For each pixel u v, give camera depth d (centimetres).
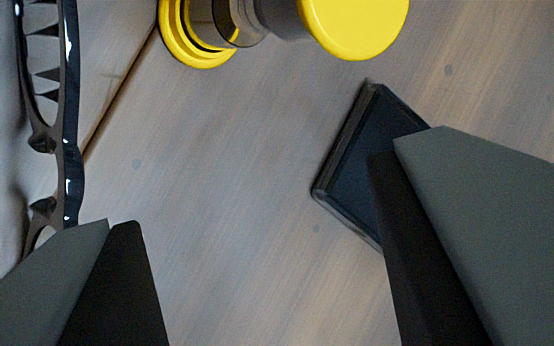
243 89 33.5
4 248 30.5
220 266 33.5
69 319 5.2
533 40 38.6
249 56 33.6
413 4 36.2
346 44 23.9
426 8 36.4
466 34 37.3
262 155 34.0
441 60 36.8
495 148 5.8
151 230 32.4
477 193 5.1
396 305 6.4
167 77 32.4
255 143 33.8
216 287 33.5
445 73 37.0
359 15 24.0
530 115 38.7
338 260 35.5
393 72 36.0
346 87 35.2
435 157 5.9
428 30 36.5
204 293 33.4
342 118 35.2
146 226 32.4
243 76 33.5
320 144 34.9
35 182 30.8
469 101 37.5
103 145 31.6
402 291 5.4
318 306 35.2
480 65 37.6
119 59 31.7
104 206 31.7
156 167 32.4
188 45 31.6
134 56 31.9
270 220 34.2
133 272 6.2
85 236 6.4
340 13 23.7
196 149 33.0
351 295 35.8
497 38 37.9
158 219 32.5
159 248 32.6
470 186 5.2
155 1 32.1
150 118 32.2
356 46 24.0
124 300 5.8
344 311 35.7
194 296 33.2
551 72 39.1
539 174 5.1
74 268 5.8
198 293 33.3
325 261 35.2
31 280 5.8
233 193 33.6
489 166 5.5
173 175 32.7
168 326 32.9
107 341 5.2
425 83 36.6
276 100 34.1
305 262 34.9
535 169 5.2
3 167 30.3
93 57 31.3
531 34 38.5
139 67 32.0
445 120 37.1
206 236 33.3
